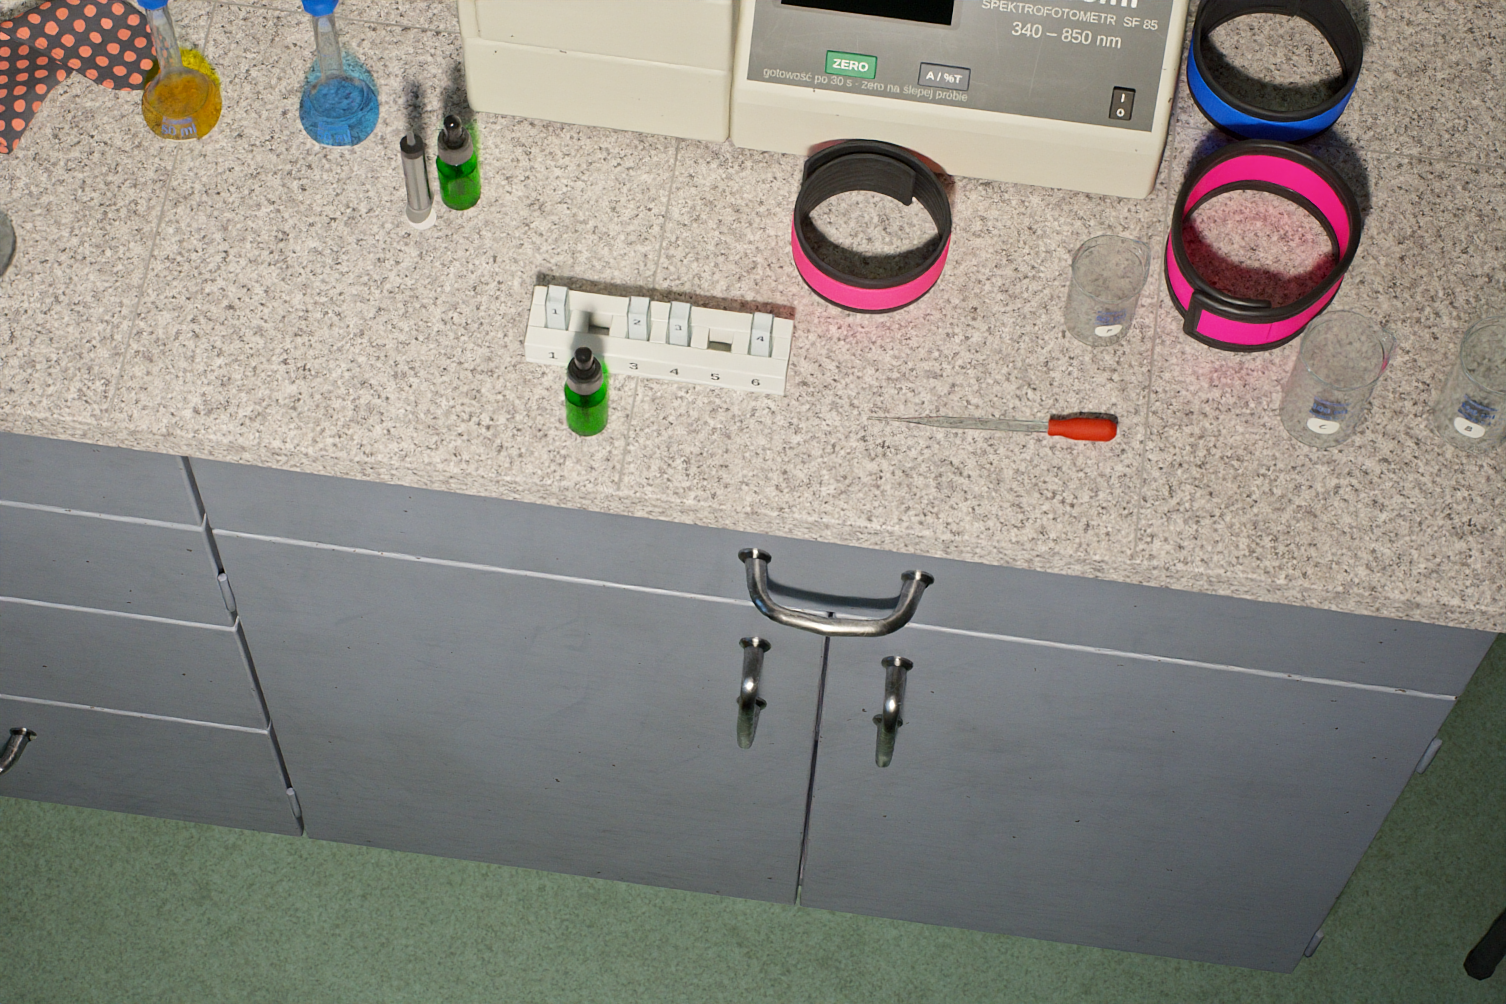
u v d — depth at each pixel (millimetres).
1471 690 2680
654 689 2098
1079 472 1797
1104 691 1997
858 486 1789
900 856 2332
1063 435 1800
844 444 1801
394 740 2255
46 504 1958
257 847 2588
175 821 2596
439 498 1870
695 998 2542
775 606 1863
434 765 2291
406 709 2195
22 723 2330
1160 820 2191
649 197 1870
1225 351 1835
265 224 1854
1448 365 1835
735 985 2547
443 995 2537
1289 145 1839
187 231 1851
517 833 2403
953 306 1843
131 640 2148
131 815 2597
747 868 2404
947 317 1840
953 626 1937
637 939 2562
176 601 2073
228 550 1984
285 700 2212
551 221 1861
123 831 2591
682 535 1871
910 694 2046
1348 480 1800
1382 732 1996
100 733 2327
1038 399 1817
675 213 1865
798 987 2548
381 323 1827
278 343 1820
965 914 2432
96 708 2283
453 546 1931
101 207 1856
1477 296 1856
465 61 1833
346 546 1960
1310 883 2264
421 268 1844
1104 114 1809
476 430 1798
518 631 2040
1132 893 2336
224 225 1853
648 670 2070
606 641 2035
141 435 1800
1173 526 1784
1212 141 1898
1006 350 1831
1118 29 1788
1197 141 1898
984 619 1921
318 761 2317
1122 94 1798
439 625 2049
